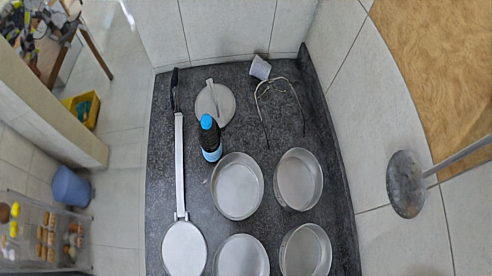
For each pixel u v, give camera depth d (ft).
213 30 1.687
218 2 1.449
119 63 5.752
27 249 1.928
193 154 1.644
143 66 5.622
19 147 2.132
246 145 1.674
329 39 1.405
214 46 1.851
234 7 1.509
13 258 1.226
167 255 1.312
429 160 0.523
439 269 0.375
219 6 1.483
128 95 5.195
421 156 0.579
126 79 5.444
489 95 0.196
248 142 1.685
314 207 1.456
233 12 1.550
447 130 0.407
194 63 2.003
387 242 0.806
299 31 1.774
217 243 1.368
